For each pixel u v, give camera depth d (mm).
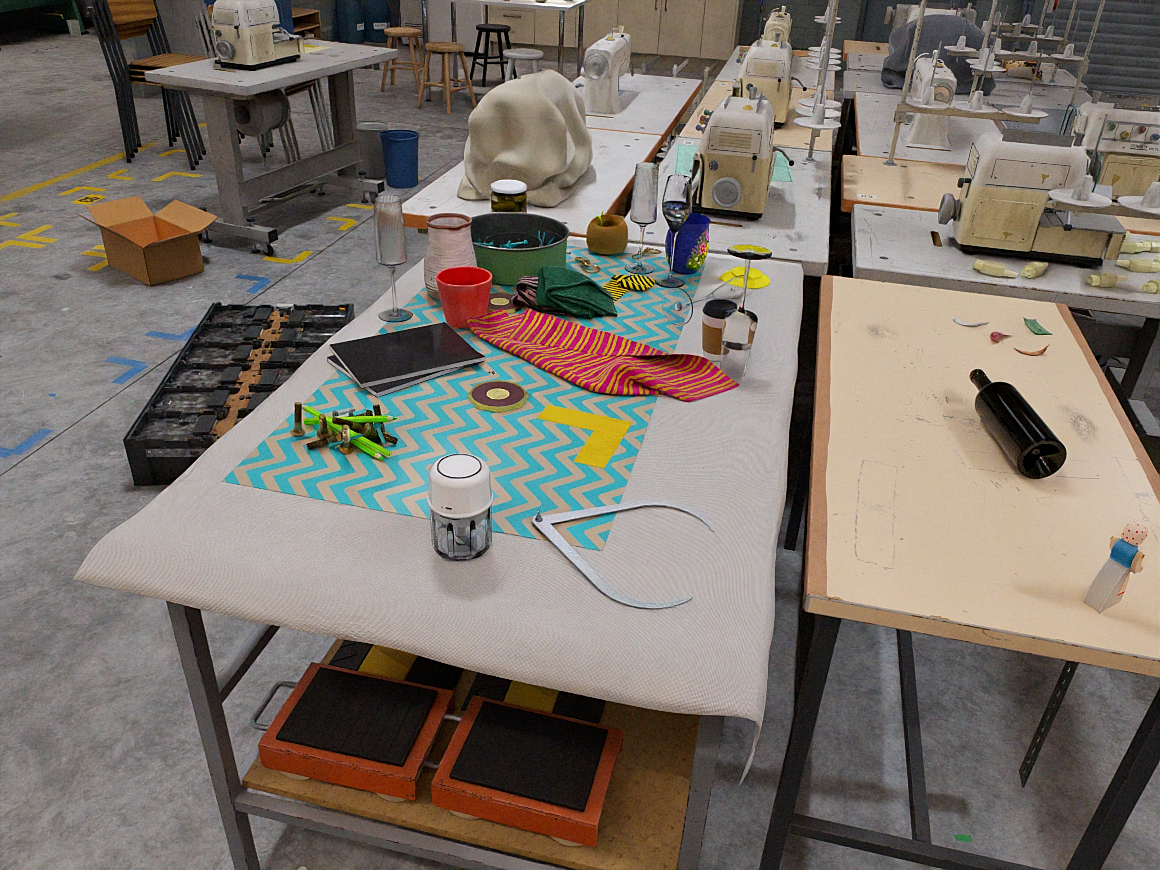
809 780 1871
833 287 2135
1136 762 1289
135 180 5134
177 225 4034
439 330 1753
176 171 5313
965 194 2356
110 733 1900
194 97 6972
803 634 1594
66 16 9135
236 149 4028
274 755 1496
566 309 1856
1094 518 1380
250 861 1613
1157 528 1364
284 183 4364
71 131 5977
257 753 1600
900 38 4358
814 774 1884
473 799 1435
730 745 1939
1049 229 2290
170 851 1680
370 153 5277
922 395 1695
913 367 1793
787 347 1787
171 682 2024
